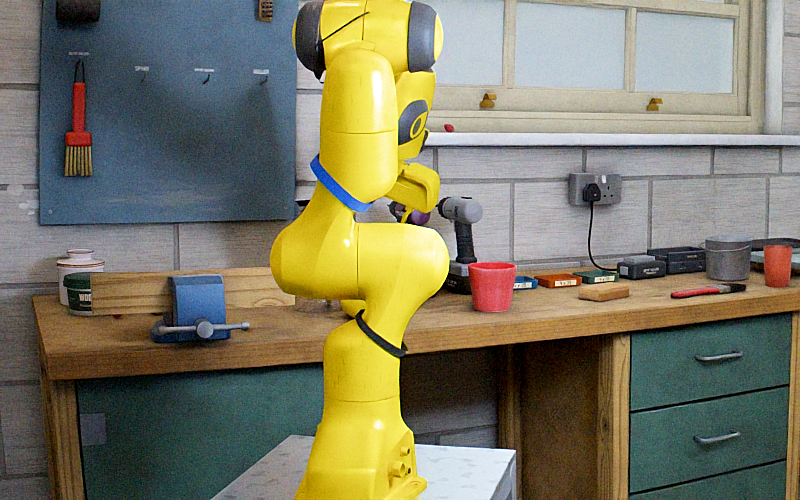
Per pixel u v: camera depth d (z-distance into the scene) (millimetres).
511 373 2806
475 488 1510
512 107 3001
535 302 2420
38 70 2151
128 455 1753
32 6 2137
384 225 1491
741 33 3479
